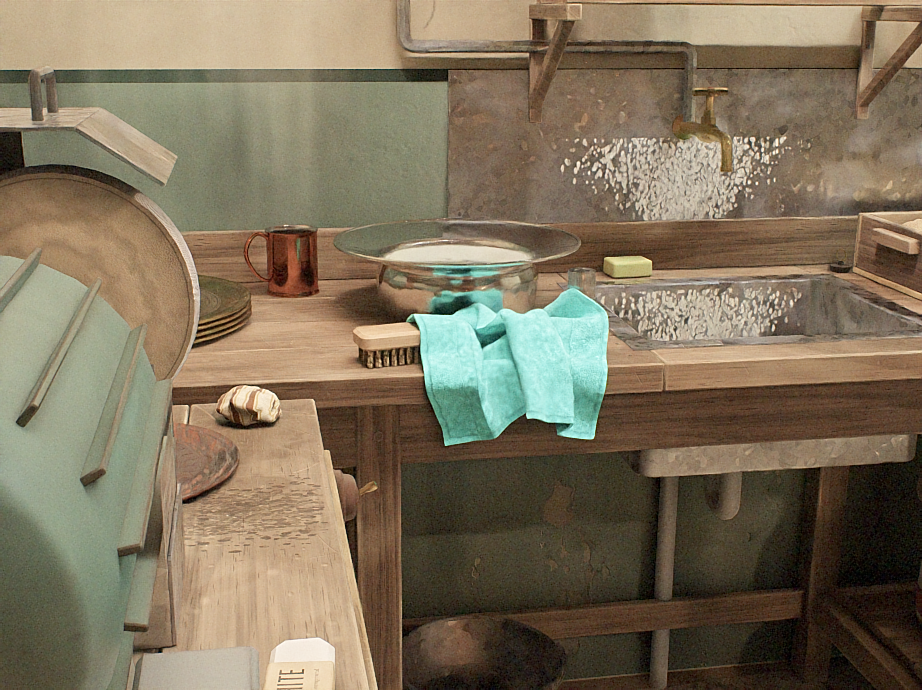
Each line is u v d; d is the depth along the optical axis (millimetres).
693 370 1634
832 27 2163
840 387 1709
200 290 1902
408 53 2044
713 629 2461
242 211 2066
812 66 2176
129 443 525
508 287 1783
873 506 2449
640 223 2178
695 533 2393
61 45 1945
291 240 1950
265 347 1687
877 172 2243
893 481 2441
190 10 1965
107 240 866
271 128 2038
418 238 1980
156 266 877
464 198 2119
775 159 2201
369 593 1661
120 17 1949
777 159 2201
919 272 1981
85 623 417
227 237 2054
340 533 1188
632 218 2183
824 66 2180
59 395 474
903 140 2235
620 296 2074
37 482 412
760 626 2479
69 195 853
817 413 1714
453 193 2113
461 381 1562
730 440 1701
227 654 624
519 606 2367
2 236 853
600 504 2338
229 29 1983
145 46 1968
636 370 1620
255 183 2058
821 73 2172
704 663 2479
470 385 1557
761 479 2386
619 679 2443
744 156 2189
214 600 965
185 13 1965
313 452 1289
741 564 2431
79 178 851
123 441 514
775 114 2178
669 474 1774
